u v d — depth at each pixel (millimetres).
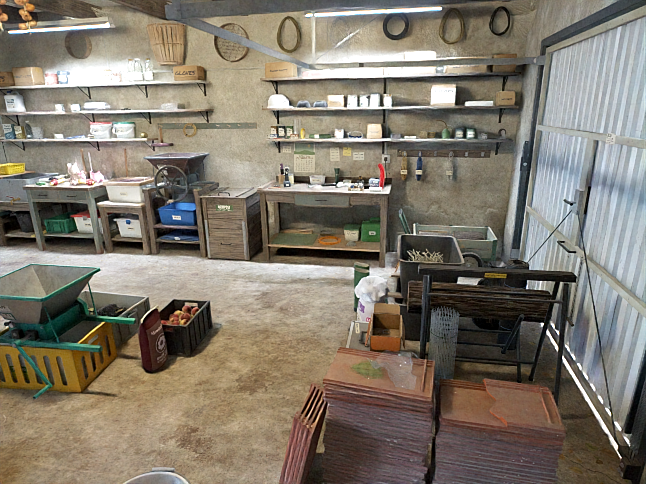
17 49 5030
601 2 2413
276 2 1536
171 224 4817
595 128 2532
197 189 4592
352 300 3680
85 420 2283
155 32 4440
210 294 3833
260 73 4570
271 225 5088
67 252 5019
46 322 2478
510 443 1509
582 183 2644
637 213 2039
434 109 4343
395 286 3221
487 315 2546
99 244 4899
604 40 2468
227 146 4893
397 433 1653
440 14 4072
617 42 2297
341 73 4215
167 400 2438
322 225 4963
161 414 2325
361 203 4271
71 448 2092
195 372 2697
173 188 4660
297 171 4819
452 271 2252
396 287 3203
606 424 2162
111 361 2812
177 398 2454
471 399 1653
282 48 4395
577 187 2819
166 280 4159
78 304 2707
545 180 3452
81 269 2717
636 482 1821
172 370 2720
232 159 4929
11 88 4966
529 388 1672
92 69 4925
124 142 5130
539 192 3589
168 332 2834
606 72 2425
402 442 1657
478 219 4595
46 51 4967
